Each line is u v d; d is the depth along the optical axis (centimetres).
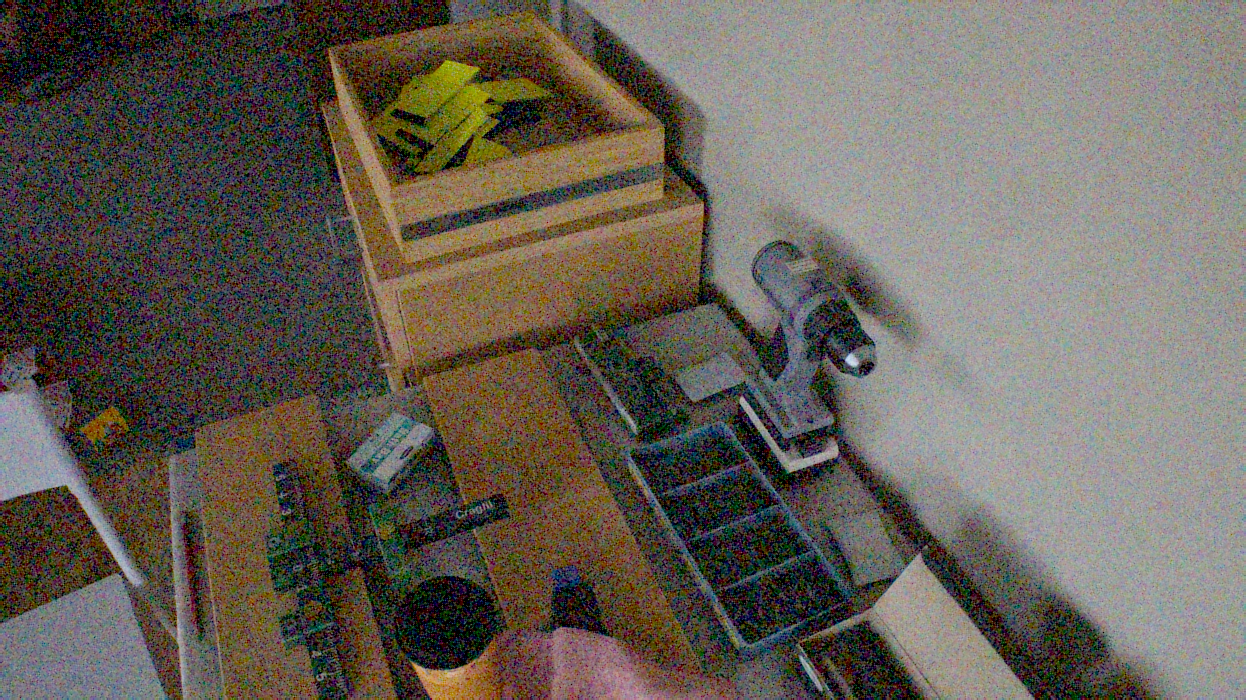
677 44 115.6
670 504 93.0
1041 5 57.9
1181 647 59.8
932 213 76.3
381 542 82.6
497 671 70.3
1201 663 58.2
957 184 72.1
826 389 103.3
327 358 222.7
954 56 67.9
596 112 125.9
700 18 107.4
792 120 94.1
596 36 143.5
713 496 93.1
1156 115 51.7
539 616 80.8
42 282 250.9
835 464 96.6
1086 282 61.4
